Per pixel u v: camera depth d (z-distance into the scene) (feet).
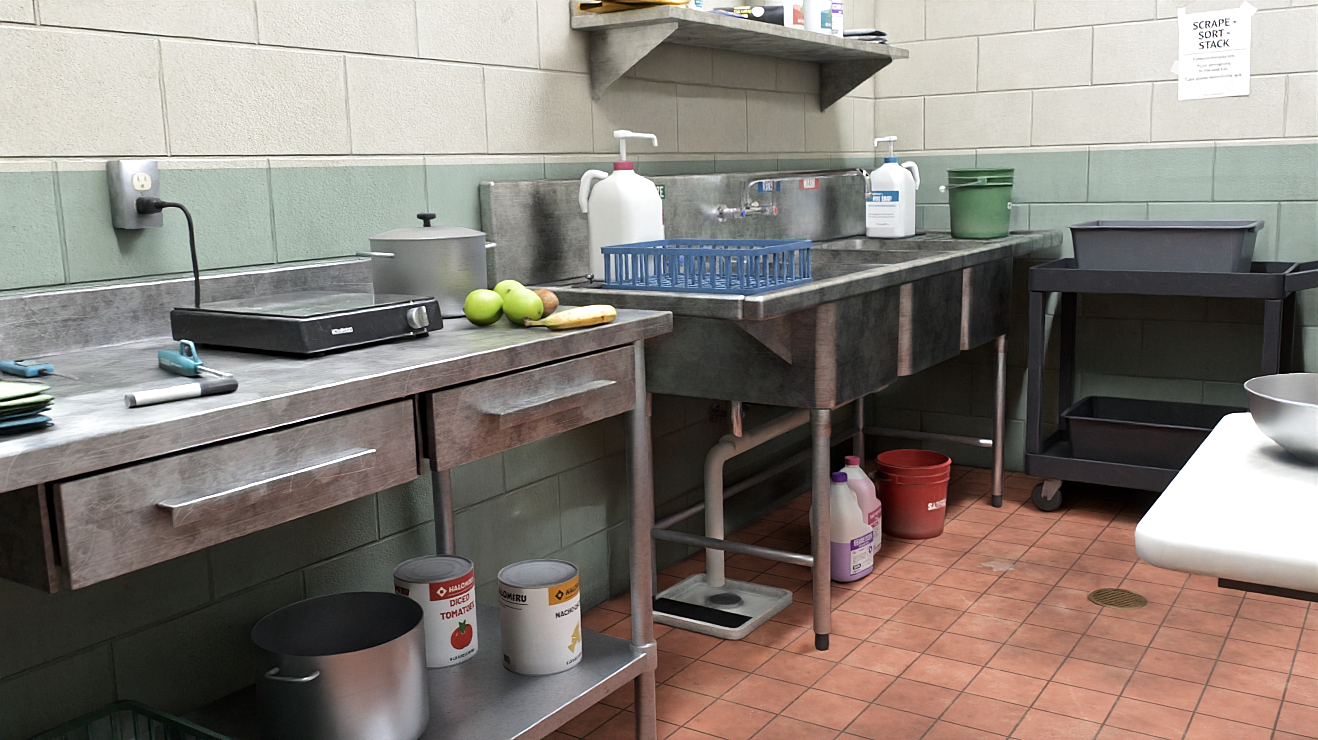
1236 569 4.237
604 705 8.392
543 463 9.546
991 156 13.913
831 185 13.403
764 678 8.761
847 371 9.047
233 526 4.584
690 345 9.430
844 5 13.701
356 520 7.890
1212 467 5.290
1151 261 11.729
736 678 8.774
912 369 10.219
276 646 6.531
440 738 6.342
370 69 7.722
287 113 7.190
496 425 5.854
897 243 13.222
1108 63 13.022
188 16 6.580
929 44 14.123
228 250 6.904
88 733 6.049
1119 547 11.475
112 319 6.248
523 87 9.019
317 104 7.378
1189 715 7.993
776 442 13.008
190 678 6.887
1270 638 9.223
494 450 5.854
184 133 6.610
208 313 5.999
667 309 7.876
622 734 7.952
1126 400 13.199
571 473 9.873
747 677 8.786
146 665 6.639
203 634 6.941
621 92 10.099
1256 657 8.883
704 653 9.244
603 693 7.015
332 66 7.456
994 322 12.063
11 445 3.927
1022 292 13.958
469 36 8.482
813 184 13.009
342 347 5.793
